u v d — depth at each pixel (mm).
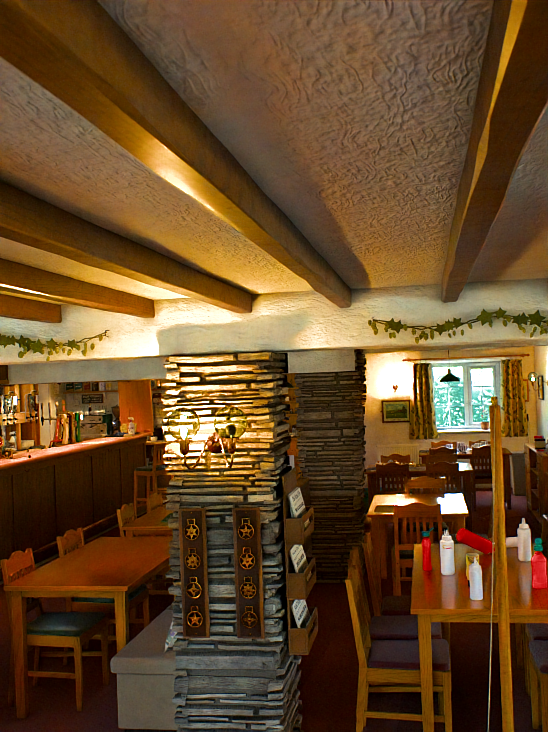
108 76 868
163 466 11341
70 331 3967
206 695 3786
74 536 5909
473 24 947
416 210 2011
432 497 7549
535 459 10580
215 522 3763
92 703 4982
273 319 3811
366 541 5176
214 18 903
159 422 14338
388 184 1719
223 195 1389
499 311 3606
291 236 2073
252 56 1010
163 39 950
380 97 1179
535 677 4391
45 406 14008
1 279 2487
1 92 1102
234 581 3780
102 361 7846
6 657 5900
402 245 2545
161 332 3895
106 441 11091
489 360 13685
